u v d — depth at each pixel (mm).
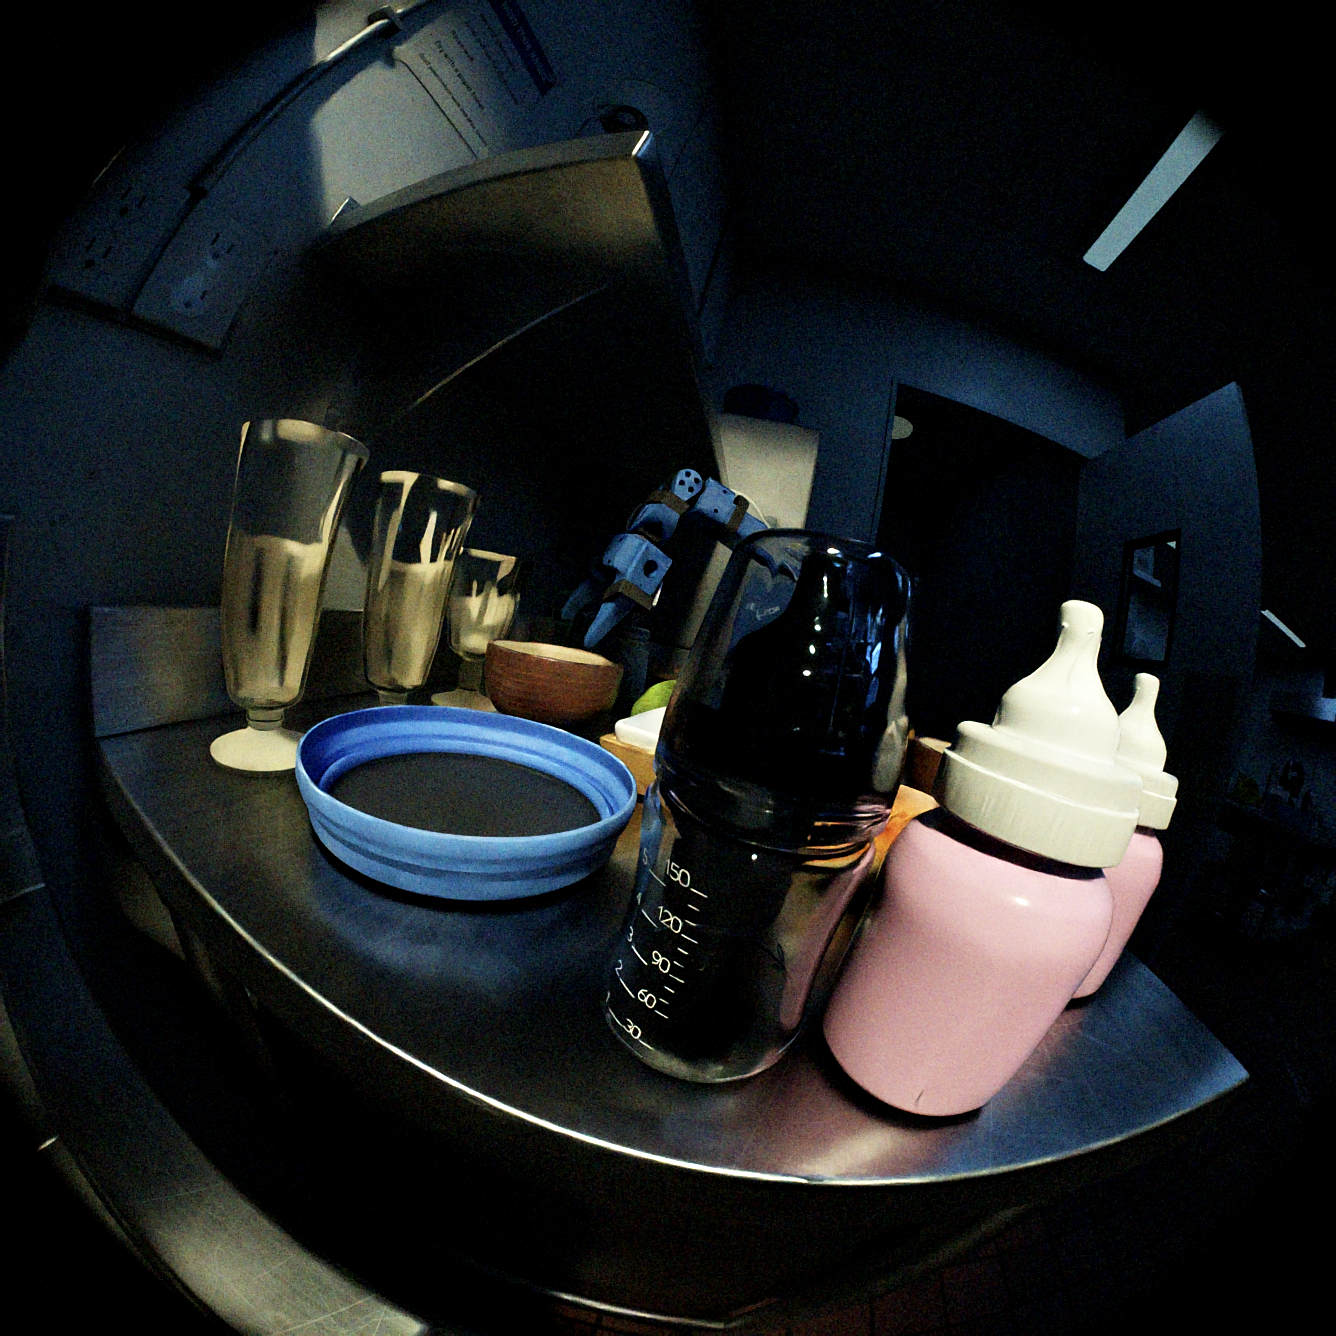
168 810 117
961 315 1264
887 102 439
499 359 368
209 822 127
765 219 1134
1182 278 430
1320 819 1317
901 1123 83
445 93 127
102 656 120
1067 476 1550
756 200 1038
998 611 2207
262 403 198
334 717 210
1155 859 117
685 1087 95
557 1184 190
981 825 92
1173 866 665
